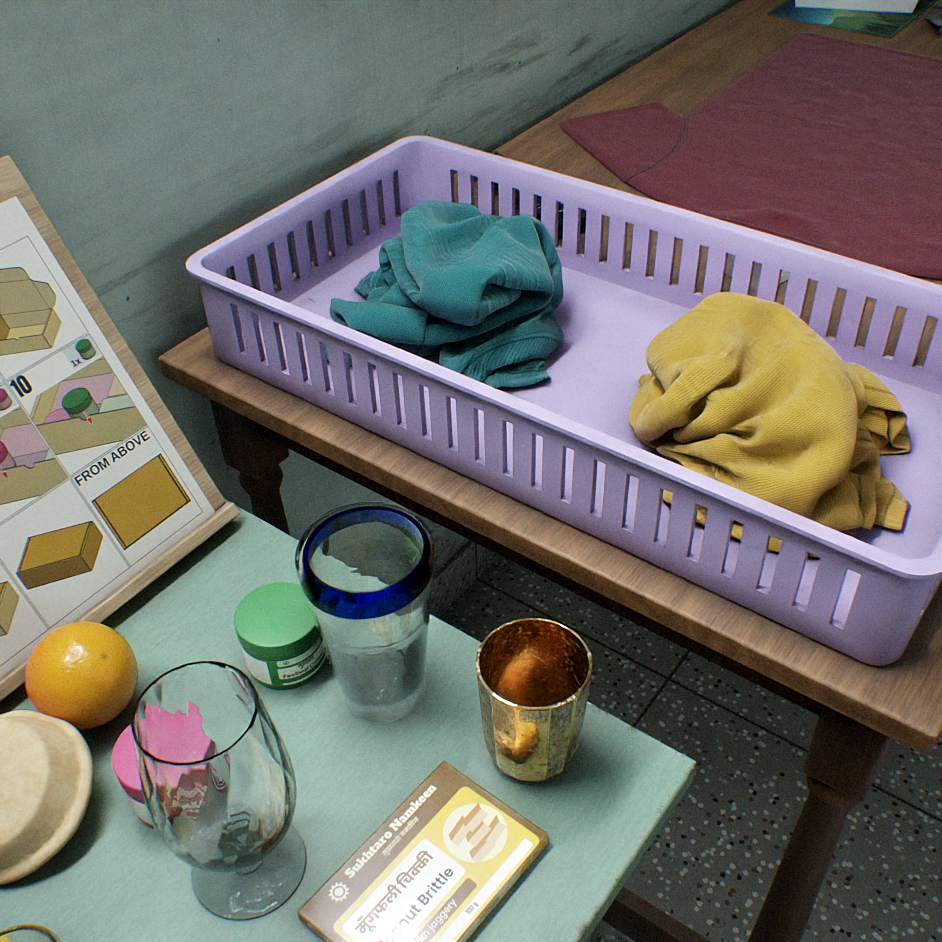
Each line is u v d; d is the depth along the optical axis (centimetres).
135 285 100.9
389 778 71.5
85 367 82.9
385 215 117.0
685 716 165.0
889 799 152.6
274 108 106.7
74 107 88.0
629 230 120.5
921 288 89.9
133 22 89.4
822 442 76.9
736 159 133.0
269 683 77.1
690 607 77.1
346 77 113.5
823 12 176.8
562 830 68.2
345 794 70.7
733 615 76.4
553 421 77.2
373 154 113.3
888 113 143.1
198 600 84.5
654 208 102.2
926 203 122.8
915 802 152.1
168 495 86.8
